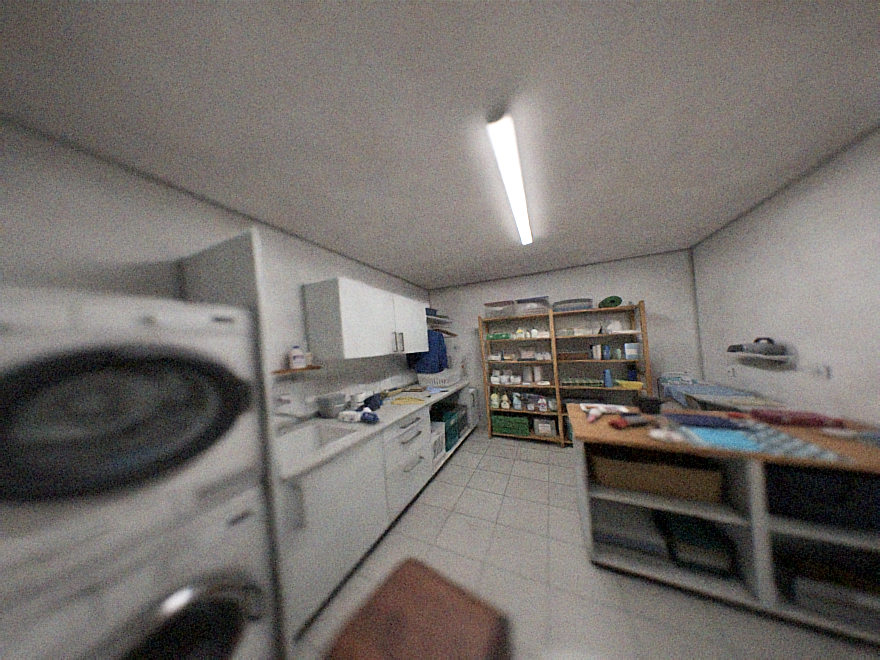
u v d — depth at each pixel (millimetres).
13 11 554
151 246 1065
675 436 1069
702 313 2243
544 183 1257
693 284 2326
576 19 616
